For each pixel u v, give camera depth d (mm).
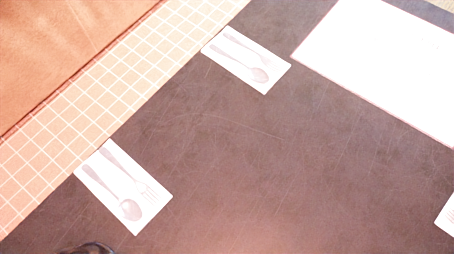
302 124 831
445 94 845
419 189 750
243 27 969
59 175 1132
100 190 780
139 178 790
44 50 1121
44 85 1203
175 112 863
